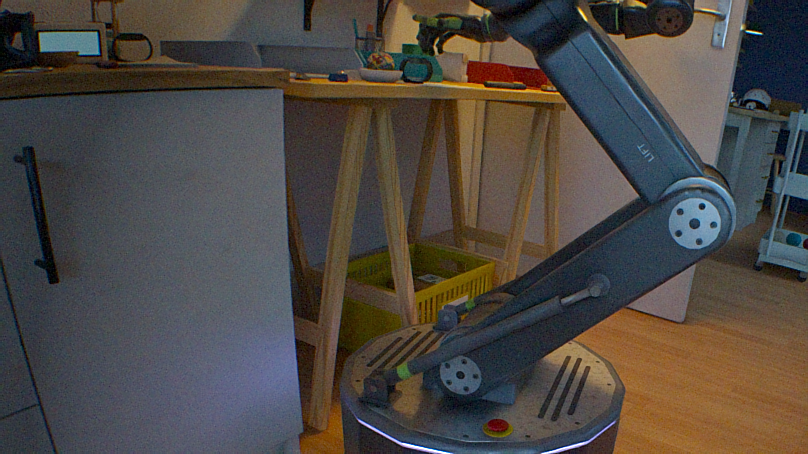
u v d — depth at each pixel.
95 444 0.793
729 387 1.787
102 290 0.738
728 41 1.745
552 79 0.789
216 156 0.824
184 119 0.758
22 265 0.635
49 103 0.599
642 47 1.865
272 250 0.976
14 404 0.673
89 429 0.779
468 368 0.965
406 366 0.950
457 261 1.895
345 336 1.643
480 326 0.931
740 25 1.711
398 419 0.944
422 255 1.916
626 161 0.823
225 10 1.221
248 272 0.948
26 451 0.703
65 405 0.737
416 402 0.996
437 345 1.195
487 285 1.832
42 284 0.664
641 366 1.832
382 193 1.281
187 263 0.843
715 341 2.093
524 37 0.805
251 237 0.930
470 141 2.196
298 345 1.663
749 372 1.902
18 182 0.600
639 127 0.799
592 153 2.084
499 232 2.378
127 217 0.737
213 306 0.909
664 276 0.849
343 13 1.506
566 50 0.767
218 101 0.793
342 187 1.163
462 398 0.993
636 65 1.897
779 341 2.184
